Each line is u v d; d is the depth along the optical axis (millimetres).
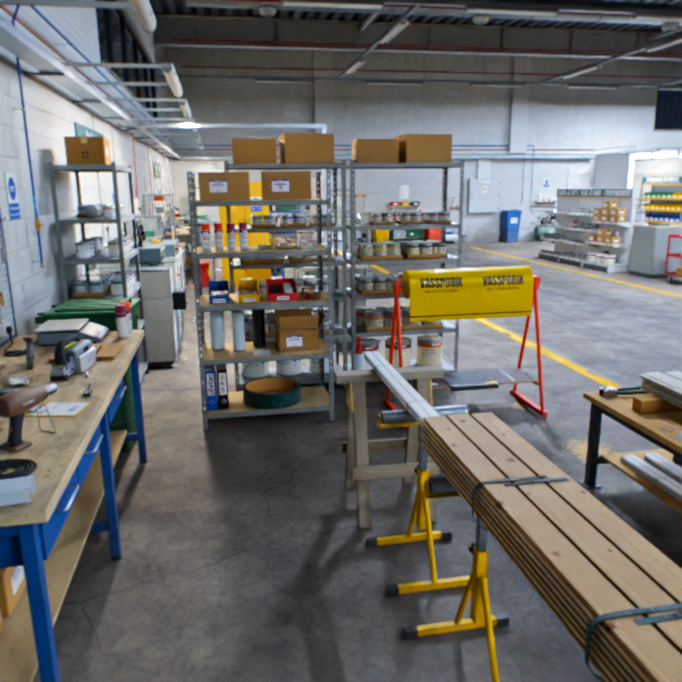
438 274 4768
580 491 1827
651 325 8131
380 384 5830
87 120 6616
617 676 1233
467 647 2491
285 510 3570
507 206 20382
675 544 3185
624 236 13091
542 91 19725
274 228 5245
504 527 1731
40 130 4832
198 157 18092
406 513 3522
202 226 4532
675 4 13249
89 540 3285
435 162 5363
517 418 4939
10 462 2088
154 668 2400
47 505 1808
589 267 13720
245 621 2657
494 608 2720
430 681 2322
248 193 4503
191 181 4310
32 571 1845
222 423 4906
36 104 4760
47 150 5001
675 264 12169
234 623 2645
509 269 4886
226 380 4757
